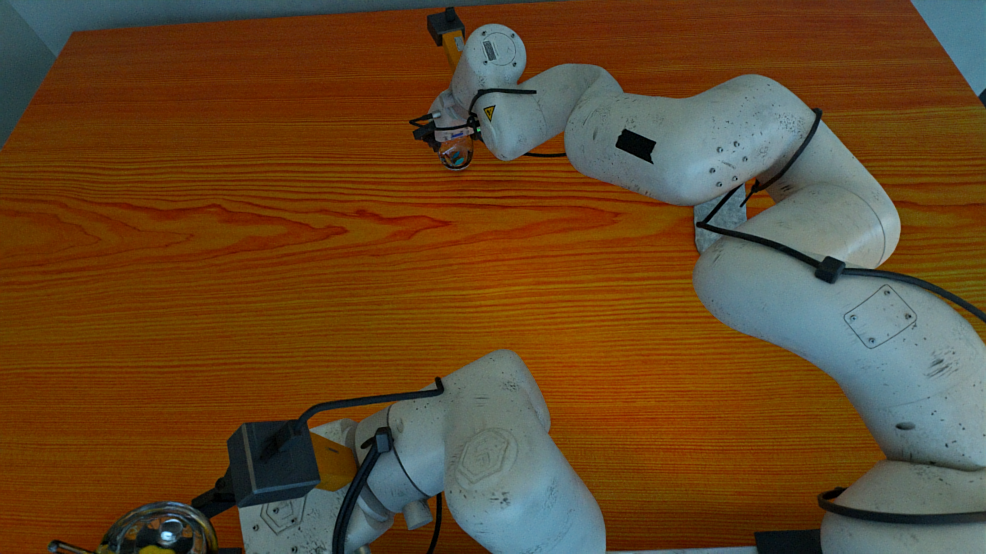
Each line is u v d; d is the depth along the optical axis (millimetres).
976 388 308
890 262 823
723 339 771
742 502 660
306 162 980
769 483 670
